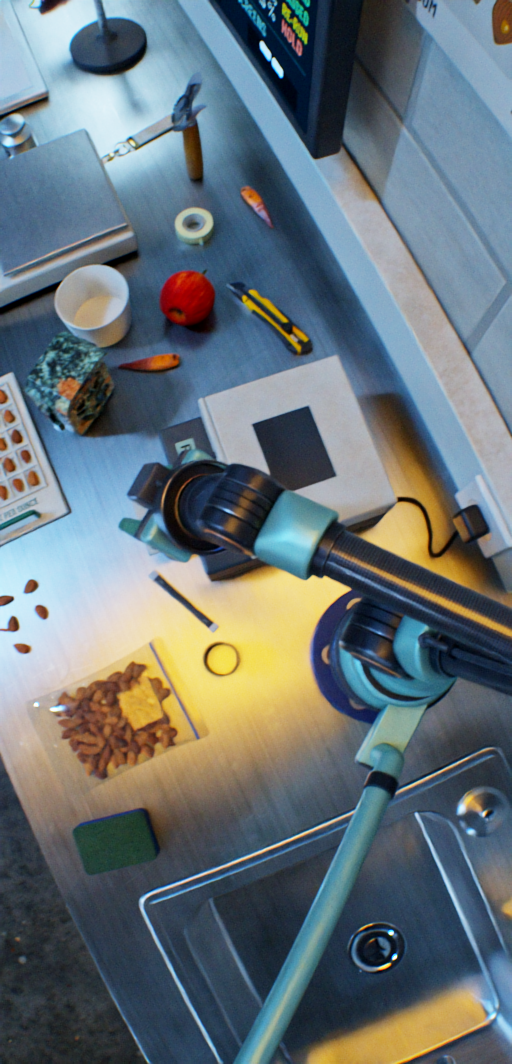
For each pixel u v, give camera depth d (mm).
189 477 518
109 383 945
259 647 910
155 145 1061
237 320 997
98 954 832
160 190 1043
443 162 631
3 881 1688
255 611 919
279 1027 494
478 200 607
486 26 450
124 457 960
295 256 1018
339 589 924
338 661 763
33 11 1137
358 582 428
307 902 1002
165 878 853
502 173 549
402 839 1019
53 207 963
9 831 1715
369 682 713
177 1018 814
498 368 720
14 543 938
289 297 1004
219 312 1000
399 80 625
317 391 828
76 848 860
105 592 925
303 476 808
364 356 986
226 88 1085
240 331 994
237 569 881
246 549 447
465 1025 955
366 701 750
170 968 826
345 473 809
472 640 409
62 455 961
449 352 763
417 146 665
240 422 821
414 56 577
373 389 976
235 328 995
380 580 422
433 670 568
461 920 992
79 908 844
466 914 974
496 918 835
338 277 1010
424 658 561
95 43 1085
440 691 656
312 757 883
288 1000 509
